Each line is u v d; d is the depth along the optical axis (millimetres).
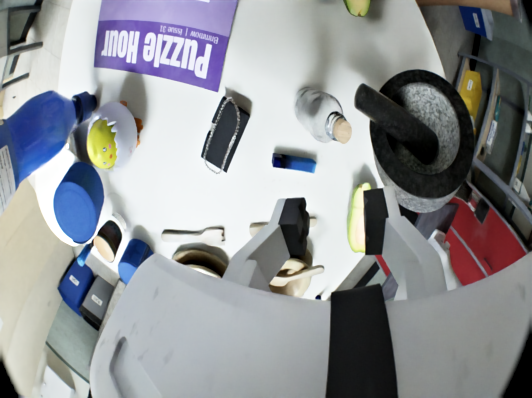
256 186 256
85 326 1034
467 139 99
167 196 248
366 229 59
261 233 76
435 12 677
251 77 200
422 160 168
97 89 171
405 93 180
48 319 607
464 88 764
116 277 1378
